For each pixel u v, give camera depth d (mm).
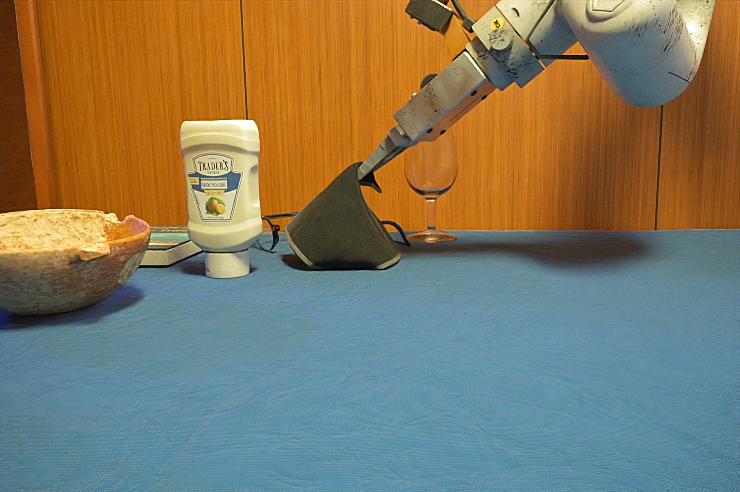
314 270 621
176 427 286
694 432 271
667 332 406
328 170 934
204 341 407
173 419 294
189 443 270
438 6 596
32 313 458
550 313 454
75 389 333
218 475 244
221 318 459
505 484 233
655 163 898
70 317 471
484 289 529
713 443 261
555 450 258
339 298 510
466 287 538
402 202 933
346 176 647
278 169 939
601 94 888
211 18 911
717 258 638
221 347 395
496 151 911
